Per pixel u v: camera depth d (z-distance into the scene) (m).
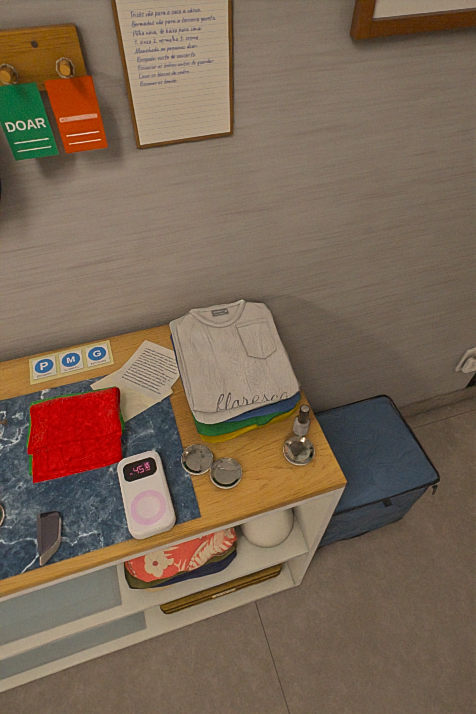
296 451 0.825
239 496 0.776
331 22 0.673
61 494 0.775
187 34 0.622
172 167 0.767
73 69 0.580
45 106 0.641
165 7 0.592
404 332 1.398
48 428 0.822
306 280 1.082
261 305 0.936
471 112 0.868
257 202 0.873
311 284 1.099
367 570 1.520
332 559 1.541
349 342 1.345
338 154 0.848
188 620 1.333
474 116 0.877
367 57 0.729
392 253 1.104
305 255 1.019
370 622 1.424
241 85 0.702
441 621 1.426
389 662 1.359
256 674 1.340
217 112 0.713
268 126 0.765
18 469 0.804
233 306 0.932
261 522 1.080
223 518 0.753
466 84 0.820
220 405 0.787
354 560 1.539
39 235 0.786
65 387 0.915
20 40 0.565
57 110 0.609
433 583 1.495
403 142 0.872
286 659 1.363
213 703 1.298
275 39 0.667
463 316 1.434
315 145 0.819
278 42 0.672
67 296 0.902
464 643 1.389
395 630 1.411
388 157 0.888
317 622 1.424
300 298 1.125
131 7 0.581
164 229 0.854
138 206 0.802
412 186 0.963
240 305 0.931
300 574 1.291
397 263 1.139
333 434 1.425
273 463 0.814
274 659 1.363
